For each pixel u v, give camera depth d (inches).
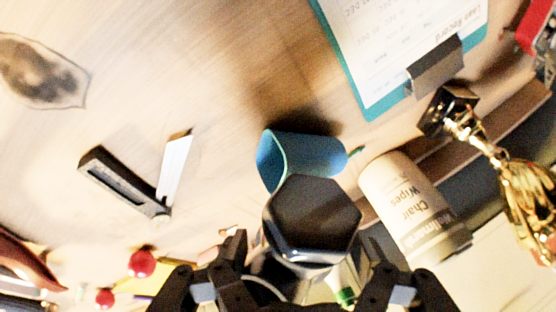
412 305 3.94
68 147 7.63
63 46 5.26
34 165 7.53
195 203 12.64
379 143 13.85
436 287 3.53
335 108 10.54
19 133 6.39
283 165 11.63
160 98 7.64
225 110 8.86
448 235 10.67
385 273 4.10
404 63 9.39
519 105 14.66
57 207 9.54
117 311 24.57
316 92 9.53
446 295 3.30
